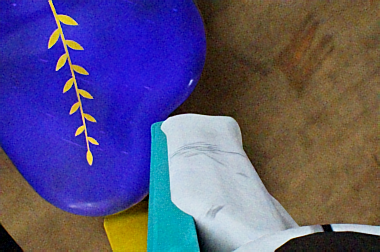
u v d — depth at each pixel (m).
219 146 0.082
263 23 0.286
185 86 0.243
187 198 0.059
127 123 0.245
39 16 0.238
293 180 0.302
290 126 0.296
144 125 0.246
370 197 0.301
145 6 0.234
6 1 0.241
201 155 0.074
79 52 0.237
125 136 0.246
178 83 0.241
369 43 0.284
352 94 0.290
